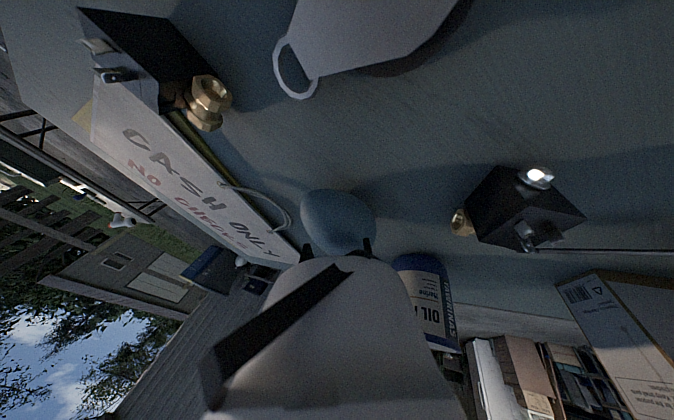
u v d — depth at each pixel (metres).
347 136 0.111
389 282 0.065
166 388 2.745
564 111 0.068
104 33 0.063
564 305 0.193
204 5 0.076
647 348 0.097
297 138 0.123
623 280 0.121
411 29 0.051
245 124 0.126
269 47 0.083
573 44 0.054
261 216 0.222
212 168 0.168
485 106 0.077
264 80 0.097
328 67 0.066
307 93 0.084
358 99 0.092
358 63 0.063
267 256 0.369
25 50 0.129
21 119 1.972
